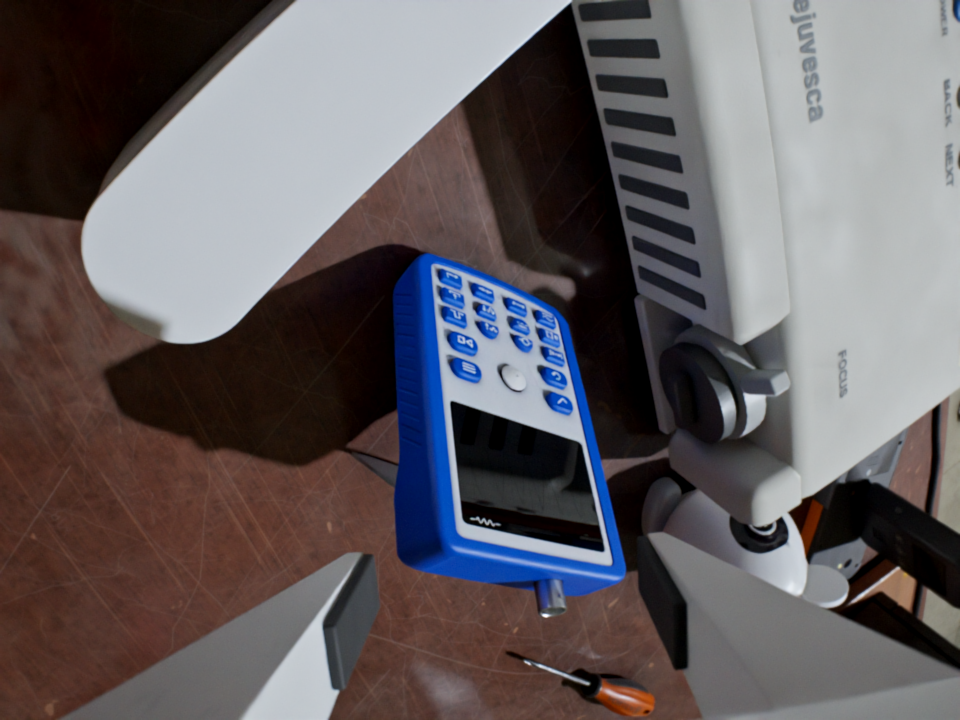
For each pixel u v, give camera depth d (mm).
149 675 76
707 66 259
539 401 314
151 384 310
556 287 379
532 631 463
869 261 330
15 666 324
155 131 167
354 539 382
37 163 259
